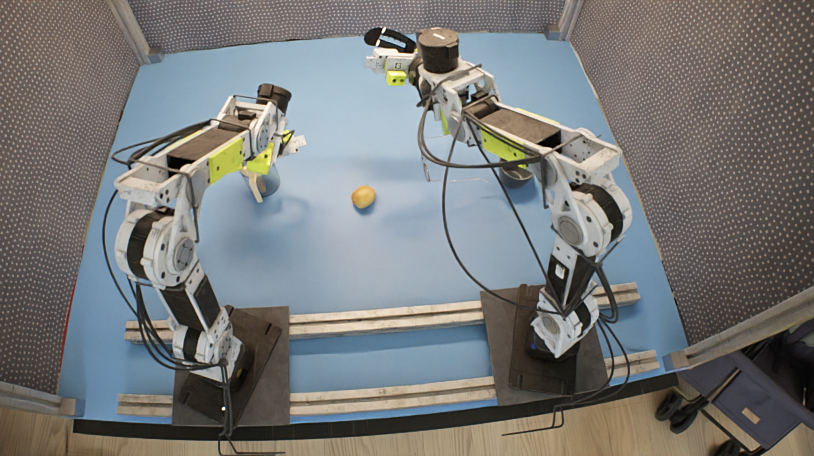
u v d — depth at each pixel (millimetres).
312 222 988
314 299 898
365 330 833
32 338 722
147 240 458
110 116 1085
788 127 576
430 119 1150
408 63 765
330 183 1041
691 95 813
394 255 953
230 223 980
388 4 1227
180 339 619
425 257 953
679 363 803
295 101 1172
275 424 730
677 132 875
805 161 546
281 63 1248
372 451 1474
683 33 806
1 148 676
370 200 986
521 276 936
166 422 757
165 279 477
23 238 725
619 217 503
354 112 1155
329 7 1222
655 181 977
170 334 807
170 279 488
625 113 1073
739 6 640
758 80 625
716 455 1419
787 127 578
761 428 1219
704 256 810
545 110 1182
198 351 616
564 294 624
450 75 659
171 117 1138
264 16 1218
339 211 1004
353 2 1211
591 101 1209
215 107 1158
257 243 958
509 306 854
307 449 1468
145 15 1139
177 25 1196
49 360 760
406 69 773
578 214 504
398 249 961
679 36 820
